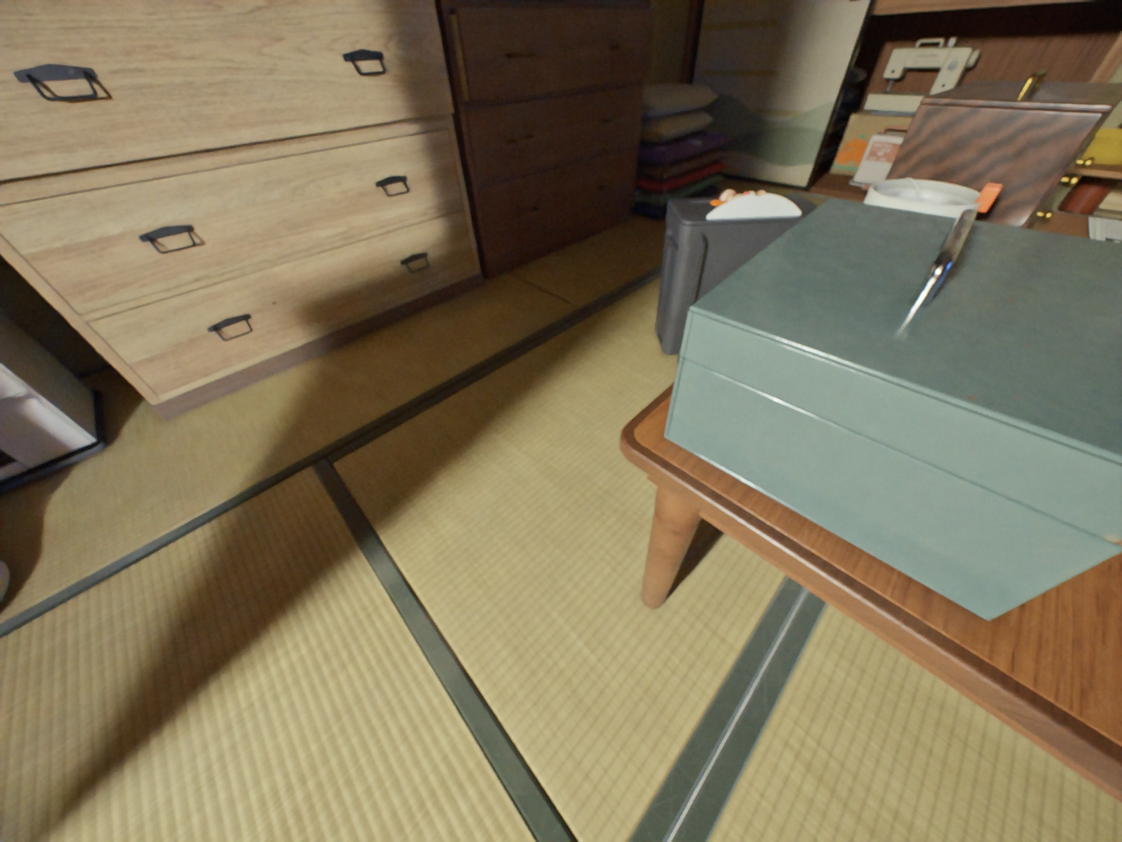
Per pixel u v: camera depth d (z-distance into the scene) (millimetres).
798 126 2141
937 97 612
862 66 2442
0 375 804
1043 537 211
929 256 335
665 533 478
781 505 325
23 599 699
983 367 225
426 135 1157
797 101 2094
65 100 670
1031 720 227
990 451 208
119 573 728
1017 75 2055
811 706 545
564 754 518
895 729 524
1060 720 220
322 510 811
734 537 381
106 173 783
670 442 380
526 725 542
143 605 683
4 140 661
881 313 271
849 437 257
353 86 948
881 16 2290
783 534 307
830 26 1872
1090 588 269
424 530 768
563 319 1331
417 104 1060
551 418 983
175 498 848
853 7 1791
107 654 628
